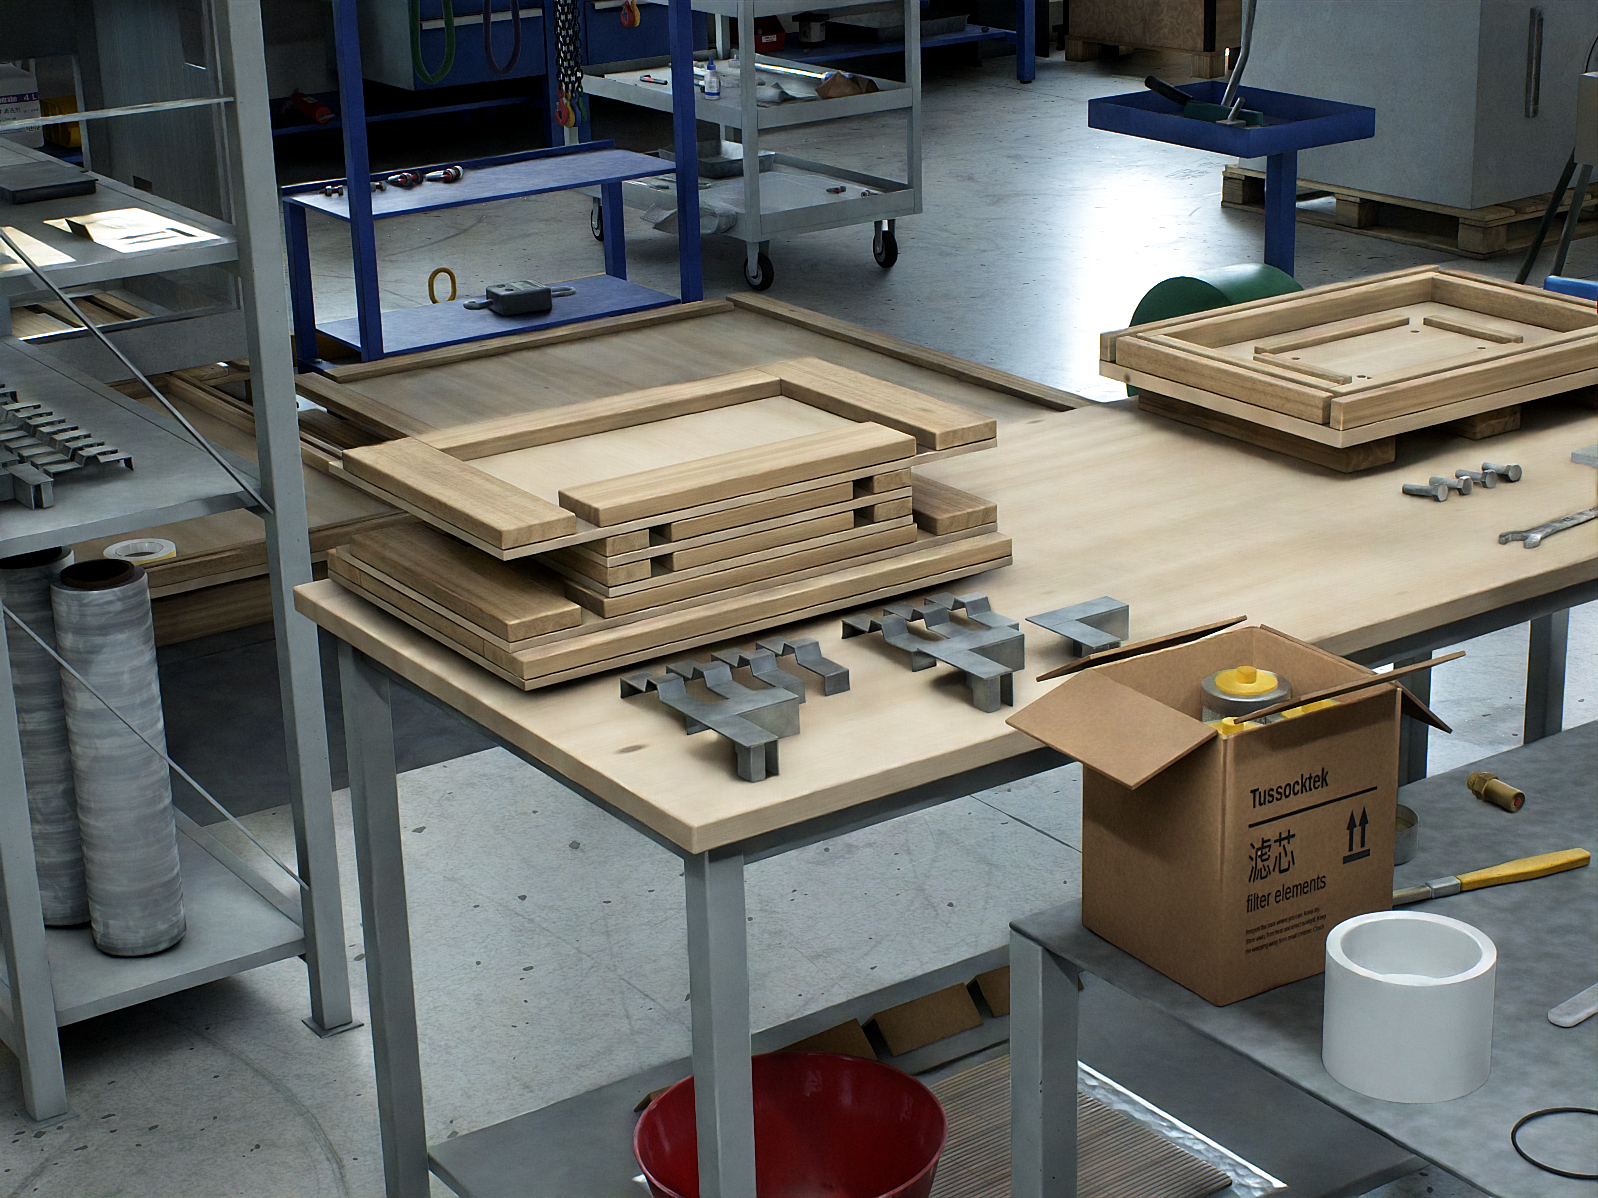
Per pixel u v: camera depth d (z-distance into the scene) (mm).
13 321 6847
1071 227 8083
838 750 2238
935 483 2680
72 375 3942
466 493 2417
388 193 6606
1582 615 4942
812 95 7437
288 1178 3285
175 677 4658
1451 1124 1922
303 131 9017
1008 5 11061
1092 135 9441
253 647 4769
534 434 2605
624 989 3710
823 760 2219
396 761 4455
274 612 3457
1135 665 2176
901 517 2555
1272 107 5112
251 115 3238
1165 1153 2793
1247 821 2051
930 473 2938
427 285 7622
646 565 2409
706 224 7410
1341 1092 1967
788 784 2176
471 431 2599
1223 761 2024
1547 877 2283
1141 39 10647
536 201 8659
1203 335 3142
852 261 7749
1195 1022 2069
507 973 3763
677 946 3824
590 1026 3616
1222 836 2044
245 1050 3582
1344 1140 2815
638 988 3712
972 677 2351
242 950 3581
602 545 2387
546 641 2371
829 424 2653
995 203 8432
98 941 3569
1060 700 2117
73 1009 3449
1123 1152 2797
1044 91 10302
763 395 2741
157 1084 3505
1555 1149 1887
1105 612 2432
